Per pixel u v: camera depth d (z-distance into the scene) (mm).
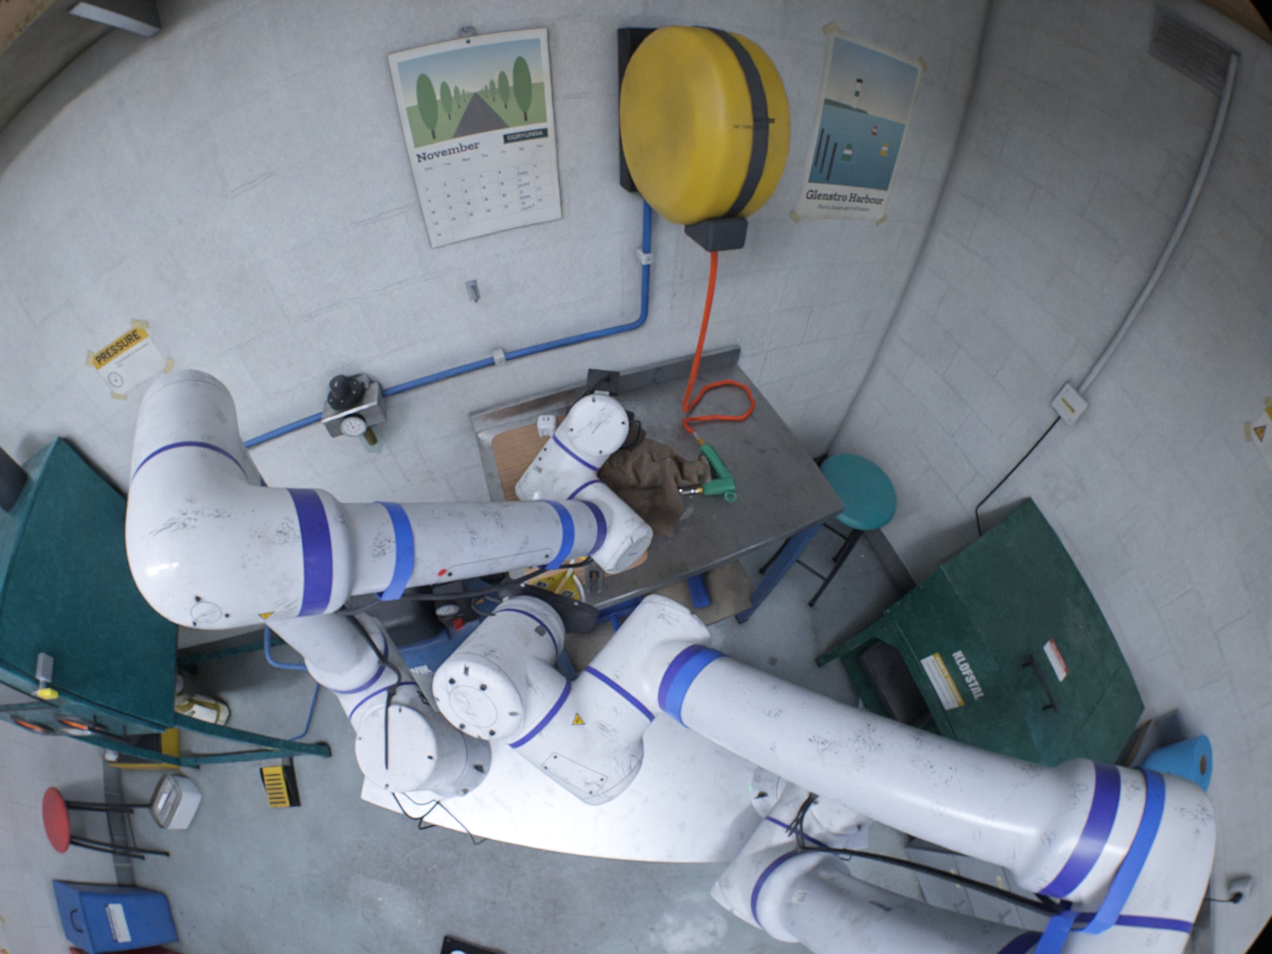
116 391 591
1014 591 789
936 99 683
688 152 464
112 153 290
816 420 1742
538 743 390
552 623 507
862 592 1733
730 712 358
